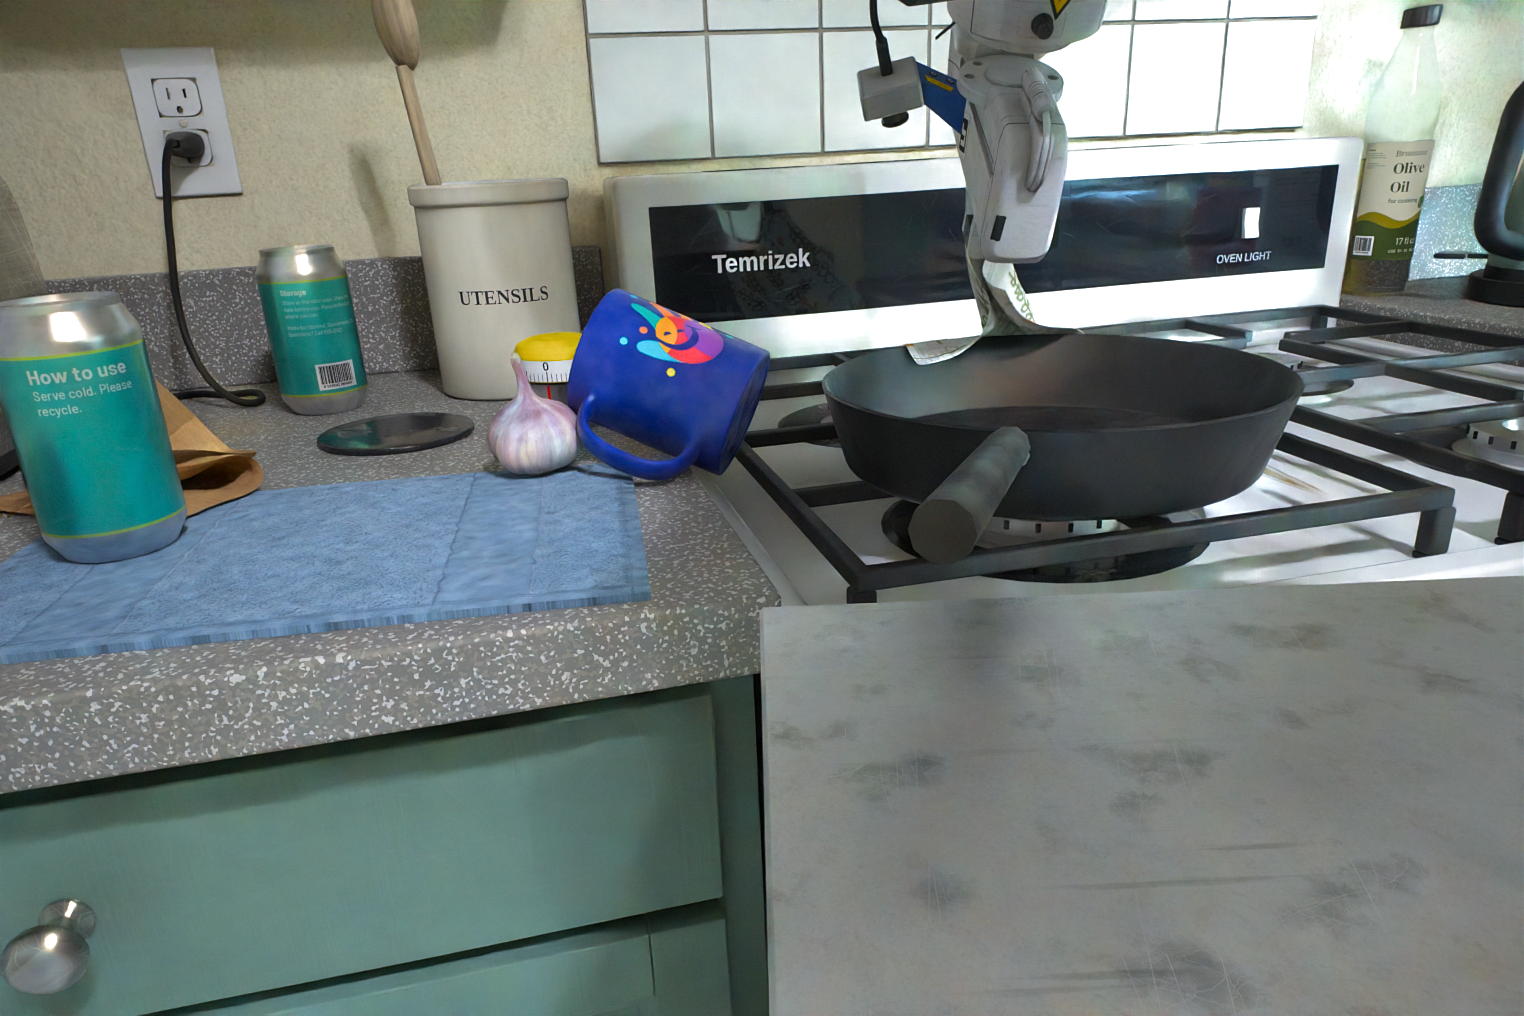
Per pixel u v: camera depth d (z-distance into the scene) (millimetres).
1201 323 1020
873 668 320
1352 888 219
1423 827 236
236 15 861
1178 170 1002
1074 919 214
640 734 494
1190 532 502
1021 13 557
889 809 252
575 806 499
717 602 443
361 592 459
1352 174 1048
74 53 844
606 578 461
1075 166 976
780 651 333
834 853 237
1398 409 833
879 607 362
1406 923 208
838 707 298
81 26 839
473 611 438
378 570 483
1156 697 296
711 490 693
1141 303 1040
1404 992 192
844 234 944
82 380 474
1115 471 490
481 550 502
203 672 402
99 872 453
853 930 214
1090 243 1005
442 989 517
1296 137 1125
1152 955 204
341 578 476
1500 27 1139
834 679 314
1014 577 551
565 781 493
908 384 701
